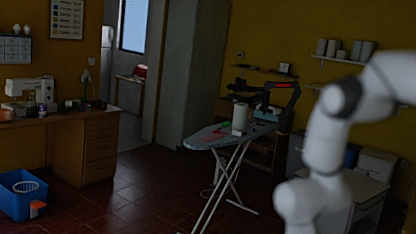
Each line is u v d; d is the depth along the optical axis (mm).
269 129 3003
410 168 3798
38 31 3141
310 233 987
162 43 4527
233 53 4875
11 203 2671
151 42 4594
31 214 2721
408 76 713
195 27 4260
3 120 2598
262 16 4563
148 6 5664
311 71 4285
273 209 3448
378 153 3812
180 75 4461
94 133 3248
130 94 6148
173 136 4653
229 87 3166
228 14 4797
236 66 4643
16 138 3211
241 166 4438
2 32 2892
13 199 2638
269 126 3101
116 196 3281
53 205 2989
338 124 922
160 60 4574
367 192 1972
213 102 5024
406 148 3796
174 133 4636
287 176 4254
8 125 2578
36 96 3027
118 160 4102
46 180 3400
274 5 4452
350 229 1873
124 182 3580
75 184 3339
